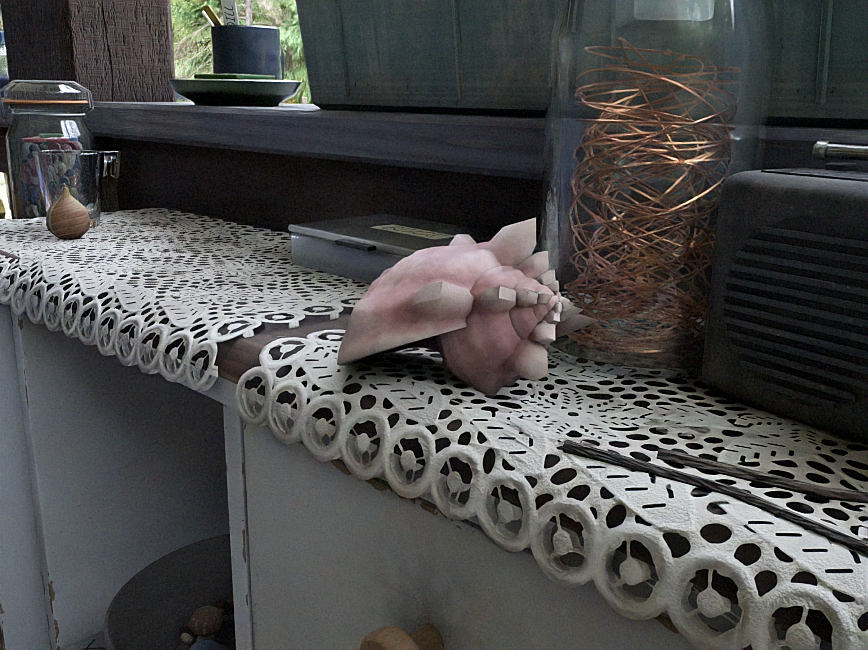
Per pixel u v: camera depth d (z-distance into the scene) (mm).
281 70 1068
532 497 300
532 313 346
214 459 801
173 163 926
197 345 458
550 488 297
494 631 334
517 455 313
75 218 715
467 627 345
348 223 638
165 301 516
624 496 282
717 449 316
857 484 285
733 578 249
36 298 595
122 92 1033
